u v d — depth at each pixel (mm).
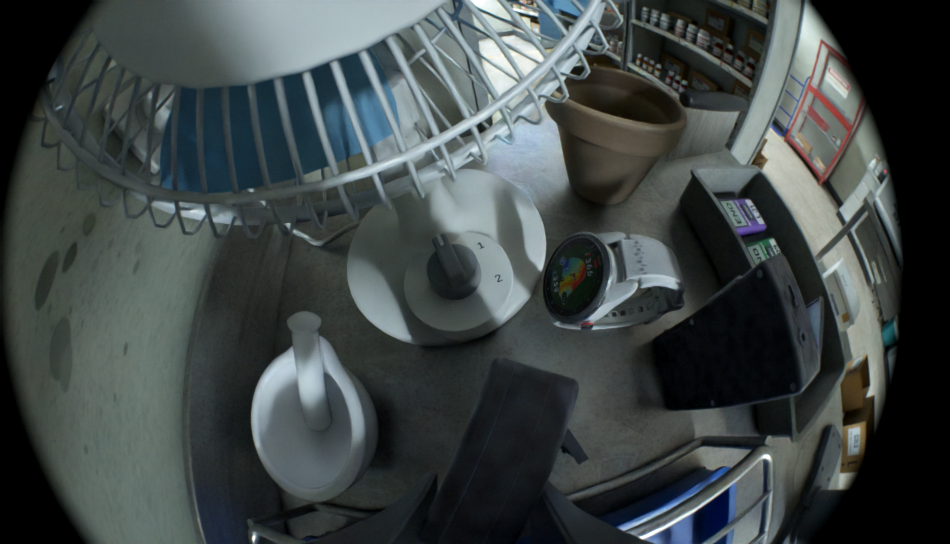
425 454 147
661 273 88
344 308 214
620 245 100
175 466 75
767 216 131
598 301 97
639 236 98
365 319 204
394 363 182
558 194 218
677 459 95
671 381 117
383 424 162
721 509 52
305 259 255
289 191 51
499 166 251
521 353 165
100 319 54
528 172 238
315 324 126
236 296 179
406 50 423
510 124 62
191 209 67
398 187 106
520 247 178
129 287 83
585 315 102
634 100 155
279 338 216
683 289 96
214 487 89
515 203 198
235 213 81
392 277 182
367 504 134
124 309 76
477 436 52
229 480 104
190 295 141
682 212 178
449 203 165
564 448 109
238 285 184
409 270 170
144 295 96
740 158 682
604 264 97
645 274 89
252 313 194
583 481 115
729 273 127
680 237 169
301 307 227
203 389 120
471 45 422
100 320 54
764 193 127
